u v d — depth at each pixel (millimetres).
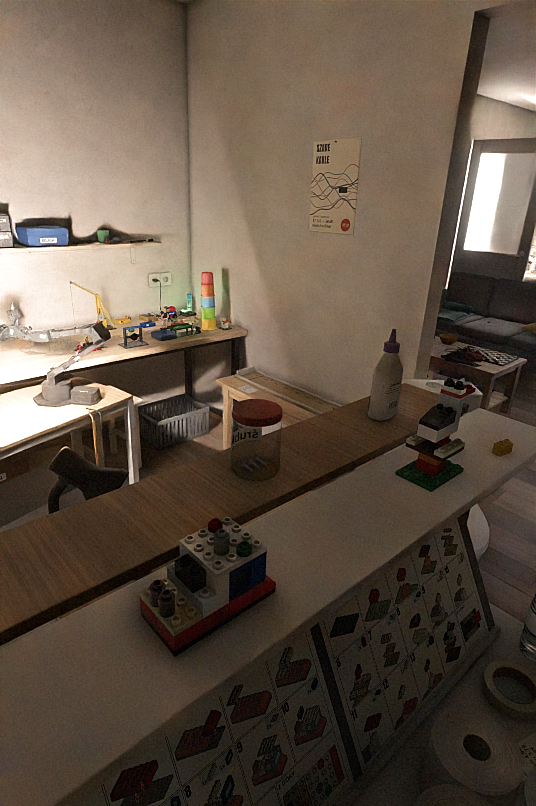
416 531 654
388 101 2134
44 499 2264
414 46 1998
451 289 5484
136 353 2673
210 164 3096
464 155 2057
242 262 3088
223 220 3129
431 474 772
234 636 490
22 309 2853
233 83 2787
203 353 3650
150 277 3307
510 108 5629
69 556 585
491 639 1025
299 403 2708
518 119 5820
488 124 5435
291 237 2735
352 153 2324
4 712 411
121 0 2690
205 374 3695
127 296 3257
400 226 2230
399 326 2356
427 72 1984
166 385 3688
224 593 486
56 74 2598
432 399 1078
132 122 2930
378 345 2472
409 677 874
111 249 3087
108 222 3022
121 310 3260
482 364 3693
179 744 610
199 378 3770
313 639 760
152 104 2974
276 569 578
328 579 567
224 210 3099
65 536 617
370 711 807
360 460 834
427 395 1098
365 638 825
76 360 2225
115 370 3370
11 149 2571
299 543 622
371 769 780
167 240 3321
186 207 3337
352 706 786
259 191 2834
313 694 744
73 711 414
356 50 2189
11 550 590
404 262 2258
